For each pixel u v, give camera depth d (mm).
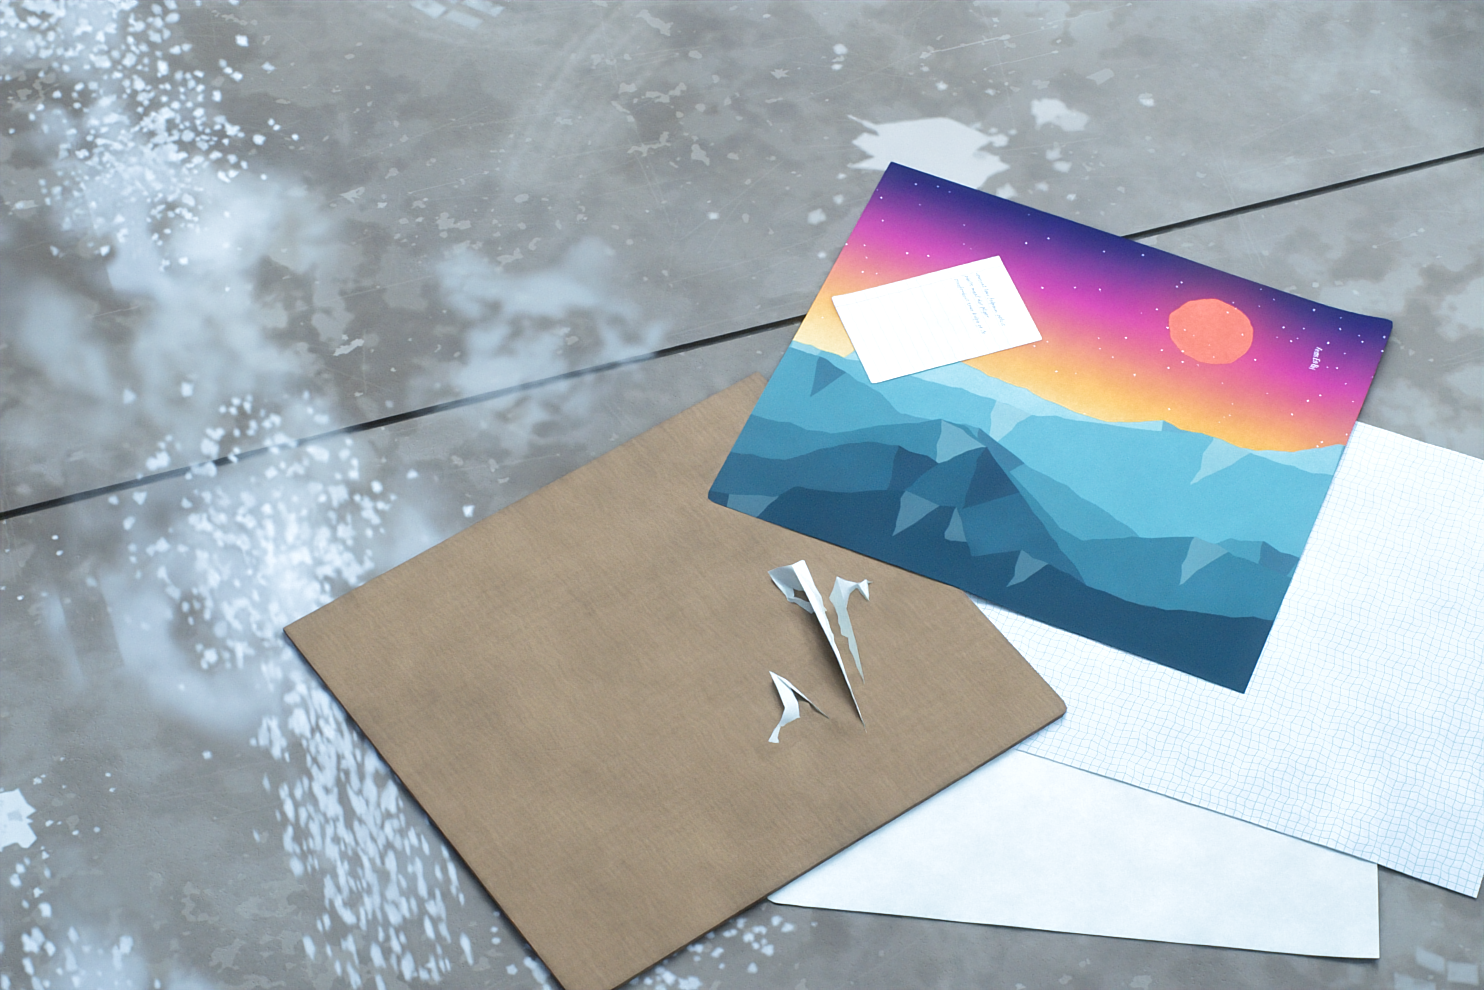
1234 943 1934
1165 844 1972
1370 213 2267
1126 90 2325
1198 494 2121
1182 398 2167
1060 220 2252
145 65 2308
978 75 2329
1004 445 2139
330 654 2026
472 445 2127
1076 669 2041
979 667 2035
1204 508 2115
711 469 2117
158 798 1969
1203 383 2175
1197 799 1990
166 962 1906
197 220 2228
